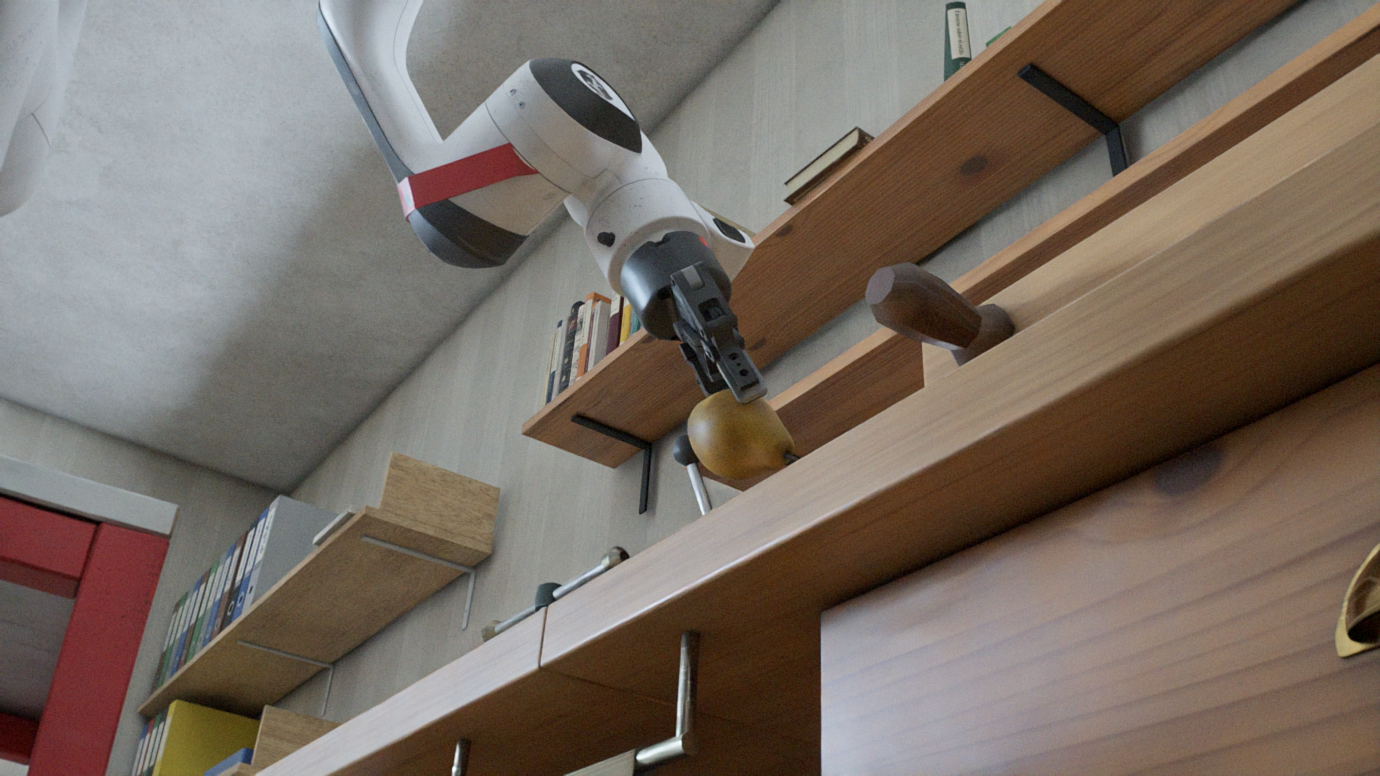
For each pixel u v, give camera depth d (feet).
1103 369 1.420
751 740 2.651
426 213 3.000
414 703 2.791
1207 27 4.441
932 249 5.585
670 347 6.356
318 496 13.385
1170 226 2.062
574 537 7.711
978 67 4.674
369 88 3.108
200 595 12.073
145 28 8.558
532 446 8.841
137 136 9.502
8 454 12.808
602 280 8.900
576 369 7.010
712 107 8.395
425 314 11.316
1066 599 1.595
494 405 9.821
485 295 11.019
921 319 2.199
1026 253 4.059
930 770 1.681
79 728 1.471
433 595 9.383
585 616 2.258
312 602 9.557
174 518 1.658
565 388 7.035
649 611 2.082
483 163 2.956
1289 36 4.340
